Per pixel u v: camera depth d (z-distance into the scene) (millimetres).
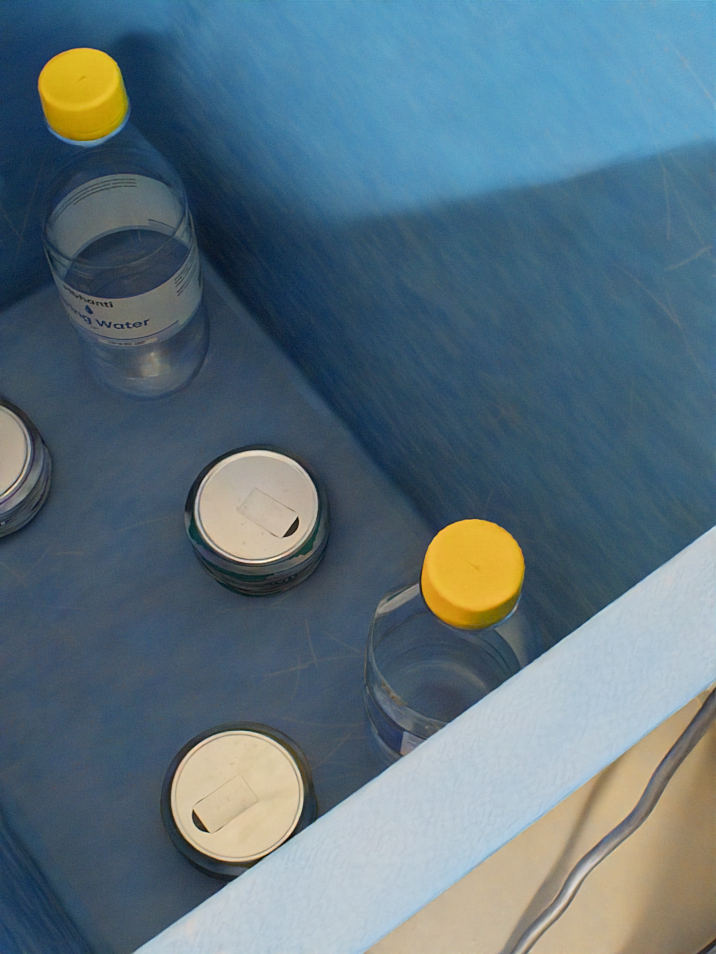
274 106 520
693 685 131
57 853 577
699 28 298
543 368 454
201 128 601
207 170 625
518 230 417
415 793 126
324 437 657
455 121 412
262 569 596
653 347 389
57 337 679
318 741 598
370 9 417
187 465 651
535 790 126
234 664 611
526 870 610
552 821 619
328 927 121
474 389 510
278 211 578
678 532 437
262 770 565
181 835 555
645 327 387
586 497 480
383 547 634
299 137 517
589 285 400
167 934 121
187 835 553
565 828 618
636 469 438
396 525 639
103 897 570
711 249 340
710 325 359
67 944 517
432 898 124
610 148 353
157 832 581
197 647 615
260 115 537
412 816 125
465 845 124
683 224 344
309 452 654
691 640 132
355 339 585
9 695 605
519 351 462
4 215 629
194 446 655
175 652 614
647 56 319
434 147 432
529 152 387
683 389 388
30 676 609
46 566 630
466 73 392
